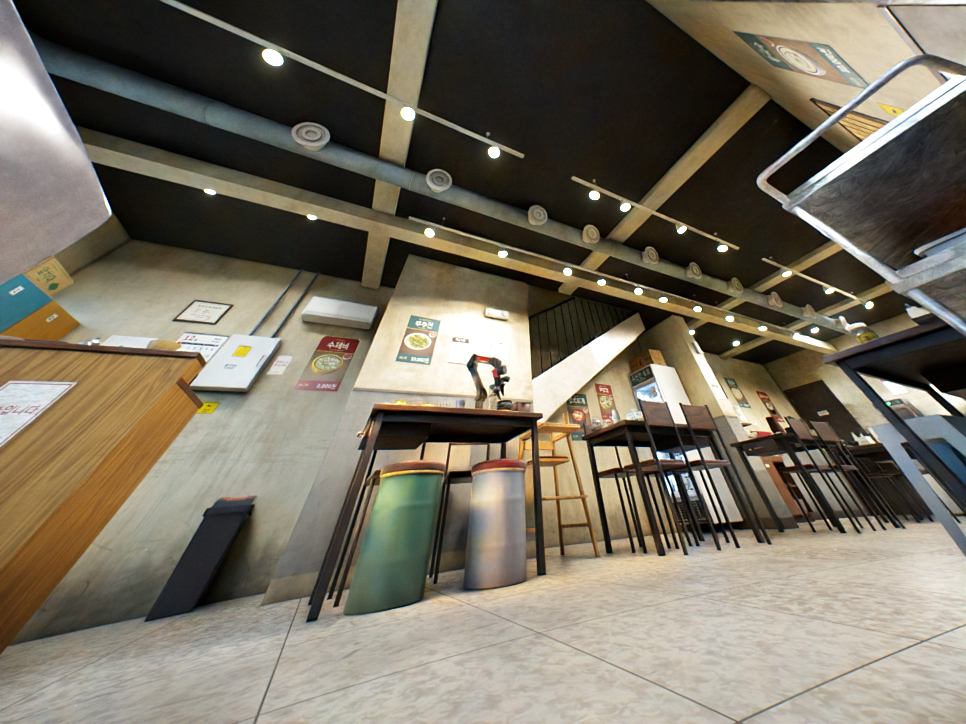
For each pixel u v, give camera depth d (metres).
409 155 2.737
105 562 1.985
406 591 1.173
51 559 1.316
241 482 2.415
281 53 1.956
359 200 3.073
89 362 1.536
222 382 2.680
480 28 2.072
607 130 2.683
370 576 1.176
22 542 1.175
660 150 2.872
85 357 1.542
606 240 3.519
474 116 2.512
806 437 3.145
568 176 3.022
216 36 2.032
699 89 2.476
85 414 1.422
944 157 0.775
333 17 1.986
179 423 1.784
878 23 0.831
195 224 3.168
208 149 2.589
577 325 5.431
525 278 4.273
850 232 0.970
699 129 2.739
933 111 0.681
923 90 1.028
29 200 0.482
